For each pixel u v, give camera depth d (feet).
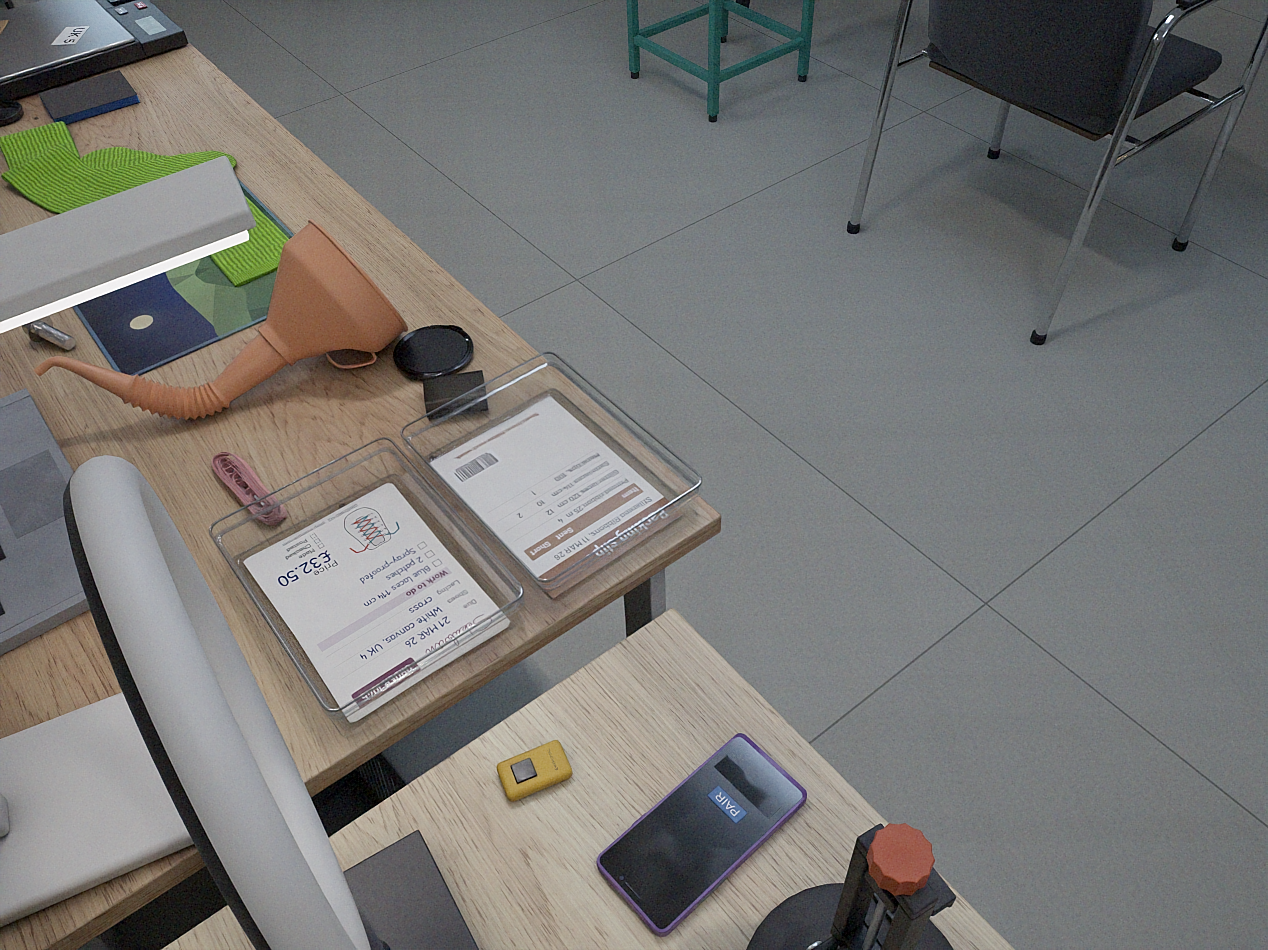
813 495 6.438
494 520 3.158
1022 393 7.000
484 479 3.275
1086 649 5.623
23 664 2.874
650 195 8.786
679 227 8.451
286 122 9.836
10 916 2.363
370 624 2.909
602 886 2.408
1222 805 5.006
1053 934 4.627
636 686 2.766
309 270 3.365
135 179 4.531
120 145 4.800
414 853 2.407
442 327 3.776
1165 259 7.958
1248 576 5.917
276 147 4.742
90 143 4.822
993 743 5.265
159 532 1.654
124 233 1.674
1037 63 6.521
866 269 7.990
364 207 4.381
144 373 3.695
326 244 3.384
